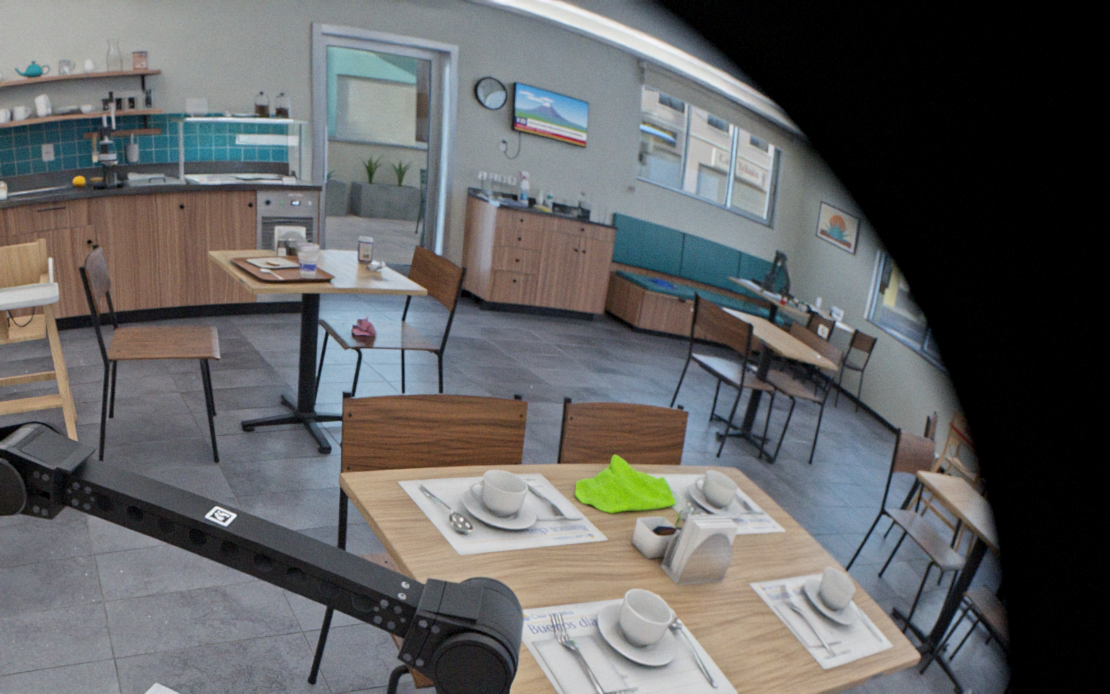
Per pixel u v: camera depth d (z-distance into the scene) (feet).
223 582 7.854
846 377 14.988
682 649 3.321
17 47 11.025
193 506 1.902
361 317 14.663
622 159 13.556
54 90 11.907
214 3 10.785
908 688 6.242
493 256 14.495
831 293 14.268
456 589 1.740
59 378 8.909
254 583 7.825
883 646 3.286
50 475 1.907
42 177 13.268
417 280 9.489
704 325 9.772
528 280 14.973
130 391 11.642
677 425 5.213
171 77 12.034
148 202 12.465
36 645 7.269
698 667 3.221
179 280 13.744
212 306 14.431
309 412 10.256
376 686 6.696
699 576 3.700
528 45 11.391
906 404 12.707
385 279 8.394
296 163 13.788
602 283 15.046
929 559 8.548
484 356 13.125
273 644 7.143
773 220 14.458
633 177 13.925
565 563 3.859
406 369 12.345
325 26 11.267
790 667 3.192
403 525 4.126
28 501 2.004
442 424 5.082
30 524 8.833
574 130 12.907
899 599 7.604
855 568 8.151
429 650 1.745
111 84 11.995
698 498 4.357
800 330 9.906
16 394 11.848
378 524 4.136
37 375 10.121
